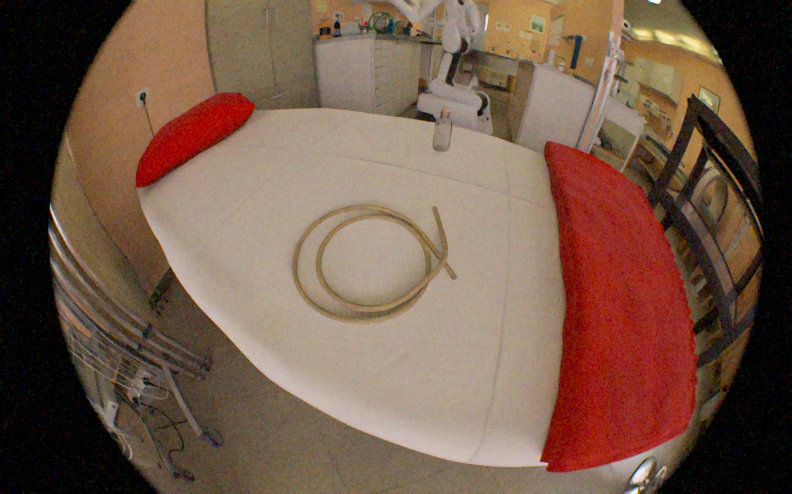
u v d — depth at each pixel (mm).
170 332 597
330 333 216
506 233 324
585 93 1093
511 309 240
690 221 304
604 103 1044
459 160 465
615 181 421
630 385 121
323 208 344
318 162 442
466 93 1511
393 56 1513
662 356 127
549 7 2411
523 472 383
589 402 120
